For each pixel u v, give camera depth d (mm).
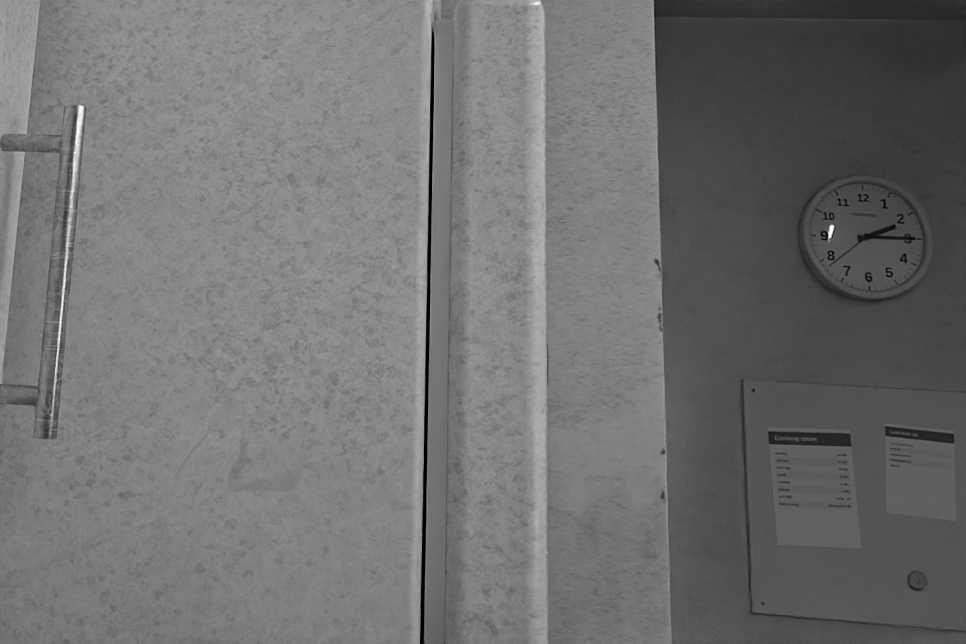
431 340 777
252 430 768
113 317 799
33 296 810
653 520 1498
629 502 1509
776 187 2888
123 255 808
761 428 2753
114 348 793
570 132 1638
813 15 2955
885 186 2815
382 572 736
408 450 751
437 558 744
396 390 761
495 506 735
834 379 2765
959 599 2611
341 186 798
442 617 735
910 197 2795
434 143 808
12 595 764
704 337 2828
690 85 2978
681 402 2801
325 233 792
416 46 814
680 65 2994
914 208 2793
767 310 2823
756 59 2970
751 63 2969
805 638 2645
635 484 1512
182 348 787
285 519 751
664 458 1513
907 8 2873
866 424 2723
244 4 840
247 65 828
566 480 1531
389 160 798
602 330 1566
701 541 2722
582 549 1507
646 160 1607
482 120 795
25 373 798
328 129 809
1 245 763
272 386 773
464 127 797
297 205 799
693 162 2931
